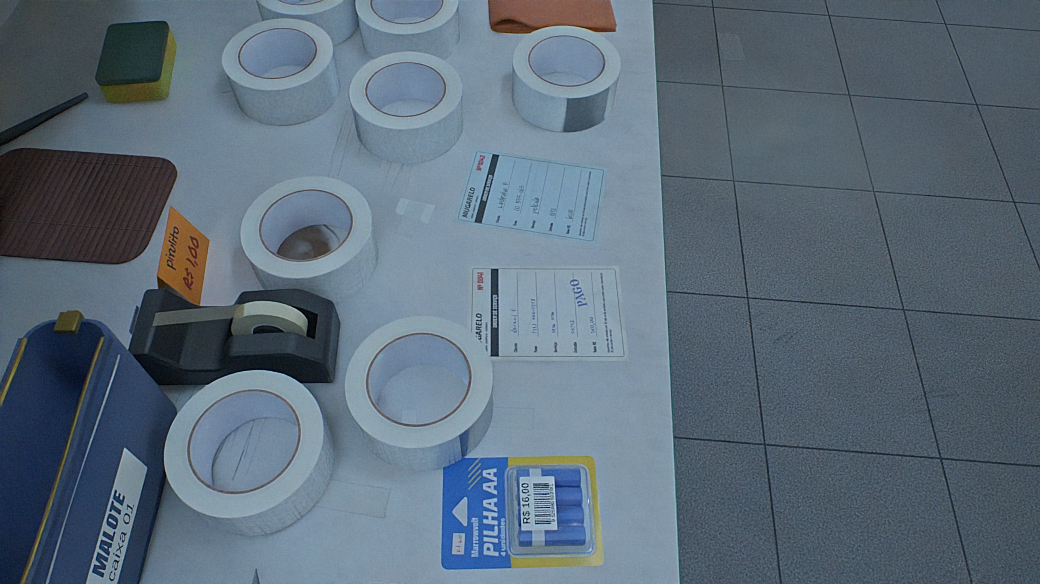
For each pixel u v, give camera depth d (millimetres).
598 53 775
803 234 1702
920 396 1484
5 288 654
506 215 712
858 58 2044
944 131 1896
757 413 1456
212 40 841
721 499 1360
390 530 547
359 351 573
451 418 543
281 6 799
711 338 1546
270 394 551
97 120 768
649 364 628
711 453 1408
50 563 415
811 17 2138
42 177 720
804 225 1717
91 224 691
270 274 612
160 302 583
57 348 507
